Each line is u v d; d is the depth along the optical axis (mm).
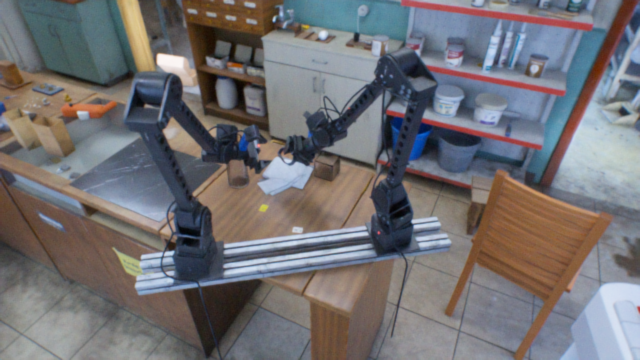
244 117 3511
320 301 1138
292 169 1566
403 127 1012
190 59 4743
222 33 3465
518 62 2524
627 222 2653
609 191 2896
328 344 1305
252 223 1369
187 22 3186
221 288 1872
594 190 2904
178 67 3964
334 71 2747
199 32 3339
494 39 2268
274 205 1439
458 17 2531
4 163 1633
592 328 1050
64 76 4380
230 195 1481
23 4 3911
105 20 3905
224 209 1423
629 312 972
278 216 1396
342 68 2706
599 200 2821
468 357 1942
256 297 2203
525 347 1883
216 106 3661
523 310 2142
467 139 2879
